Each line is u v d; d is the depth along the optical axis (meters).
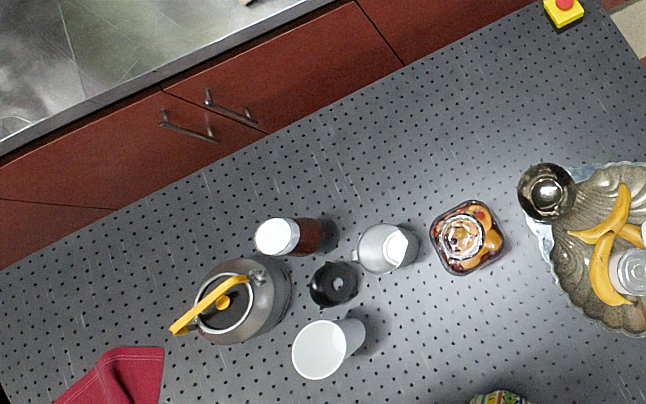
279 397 0.800
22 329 0.826
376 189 0.909
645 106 0.965
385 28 1.058
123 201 1.119
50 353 0.816
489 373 0.814
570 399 0.803
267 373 0.811
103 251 0.869
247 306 0.775
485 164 0.926
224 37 0.810
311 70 1.050
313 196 0.903
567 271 0.831
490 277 0.862
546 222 0.827
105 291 0.848
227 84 0.940
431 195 0.906
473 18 1.227
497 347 0.827
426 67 0.986
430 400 0.801
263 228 0.721
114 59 0.794
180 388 0.802
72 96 0.773
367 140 0.938
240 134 1.128
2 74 0.784
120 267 0.860
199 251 0.870
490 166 0.925
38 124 0.764
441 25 1.174
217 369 0.812
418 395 0.803
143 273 0.858
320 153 0.929
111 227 0.882
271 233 0.719
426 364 0.817
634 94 0.973
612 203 0.892
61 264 0.861
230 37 0.817
